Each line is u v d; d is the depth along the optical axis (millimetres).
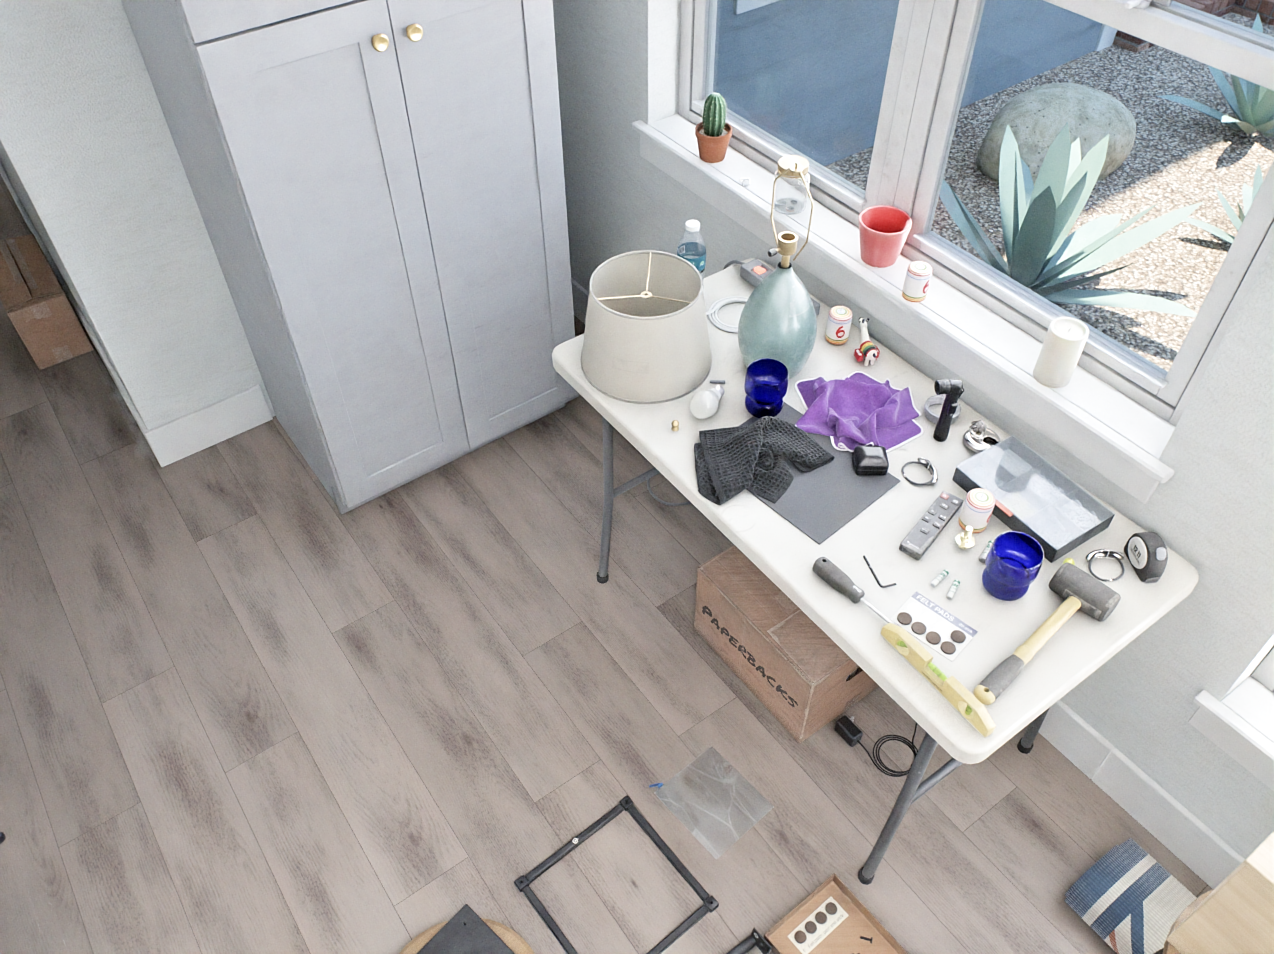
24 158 2288
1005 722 1549
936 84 1909
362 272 2295
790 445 1926
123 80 2313
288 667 2503
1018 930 2046
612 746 2342
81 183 2392
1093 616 1657
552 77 2277
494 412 2833
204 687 2468
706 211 2553
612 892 2112
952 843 2172
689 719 2387
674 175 2575
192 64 1888
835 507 1852
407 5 1979
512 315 2652
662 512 2834
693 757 2319
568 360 2154
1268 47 1453
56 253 2633
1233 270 1598
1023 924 2054
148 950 2047
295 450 3027
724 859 2156
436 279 2424
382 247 2287
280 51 1888
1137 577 1735
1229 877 1261
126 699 2448
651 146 2604
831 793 2254
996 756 2309
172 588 2678
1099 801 2231
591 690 2445
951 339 1996
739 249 2507
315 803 2257
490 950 1998
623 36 2516
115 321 2645
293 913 2092
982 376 1992
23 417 3146
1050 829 2189
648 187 2729
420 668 2495
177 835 2211
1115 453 1805
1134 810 2188
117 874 2154
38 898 2122
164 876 2150
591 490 2896
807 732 2315
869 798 2245
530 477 2935
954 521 1828
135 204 2496
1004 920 2060
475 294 2533
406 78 2069
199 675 2491
